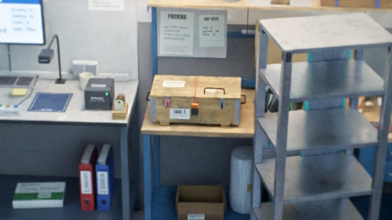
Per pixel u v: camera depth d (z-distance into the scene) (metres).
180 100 4.439
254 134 4.010
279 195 3.737
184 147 5.194
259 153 4.038
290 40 3.524
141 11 4.808
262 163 4.065
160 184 5.325
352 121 3.917
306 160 4.097
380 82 3.695
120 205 4.984
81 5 4.778
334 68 3.838
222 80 4.622
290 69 3.464
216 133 4.448
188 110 4.462
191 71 4.960
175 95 4.432
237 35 4.817
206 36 4.829
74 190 5.138
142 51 4.920
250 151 4.912
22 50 4.925
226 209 4.911
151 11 4.755
